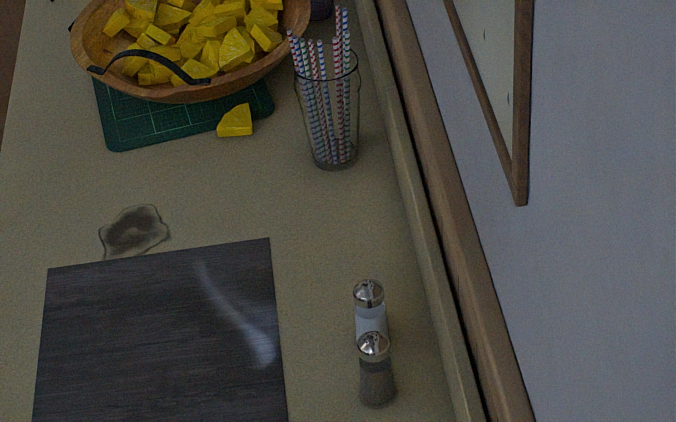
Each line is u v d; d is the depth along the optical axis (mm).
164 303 1363
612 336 628
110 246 1449
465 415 1109
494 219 958
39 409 1259
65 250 1451
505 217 906
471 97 990
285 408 1229
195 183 1527
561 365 772
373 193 1480
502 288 966
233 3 1711
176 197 1509
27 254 1452
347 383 1249
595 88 594
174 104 1660
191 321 1338
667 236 510
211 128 1609
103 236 1465
